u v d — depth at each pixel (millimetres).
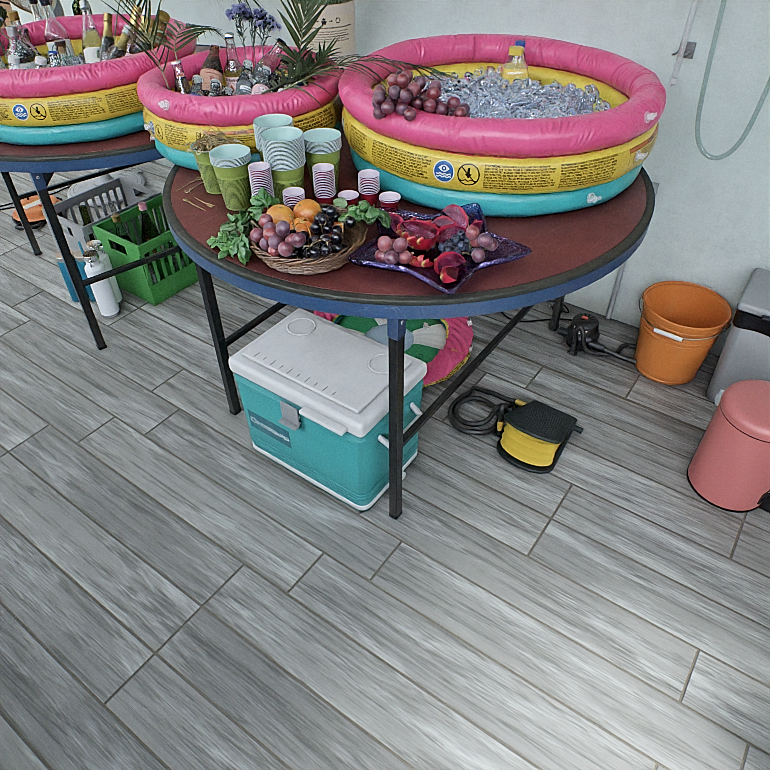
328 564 1647
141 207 2548
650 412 2057
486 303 1269
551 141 1347
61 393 2155
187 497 1815
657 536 1699
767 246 1966
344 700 1388
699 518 1741
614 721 1346
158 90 1628
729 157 1890
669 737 1319
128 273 2528
